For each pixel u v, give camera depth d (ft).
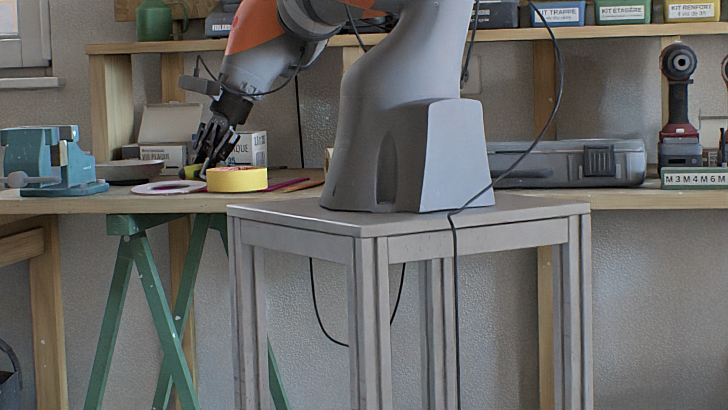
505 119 9.846
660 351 9.781
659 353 9.784
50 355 10.528
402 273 10.027
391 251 5.950
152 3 9.780
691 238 9.656
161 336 8.412
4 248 9.816
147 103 10.404
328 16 8.230
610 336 9.846
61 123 10.568
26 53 10.860
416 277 10.102
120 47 9.658
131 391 10.672
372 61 6.461
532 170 7.775
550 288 9.796
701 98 9.544
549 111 9.671
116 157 9.928
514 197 6.820
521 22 9.753
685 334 9.732
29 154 8.042
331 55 10.067
